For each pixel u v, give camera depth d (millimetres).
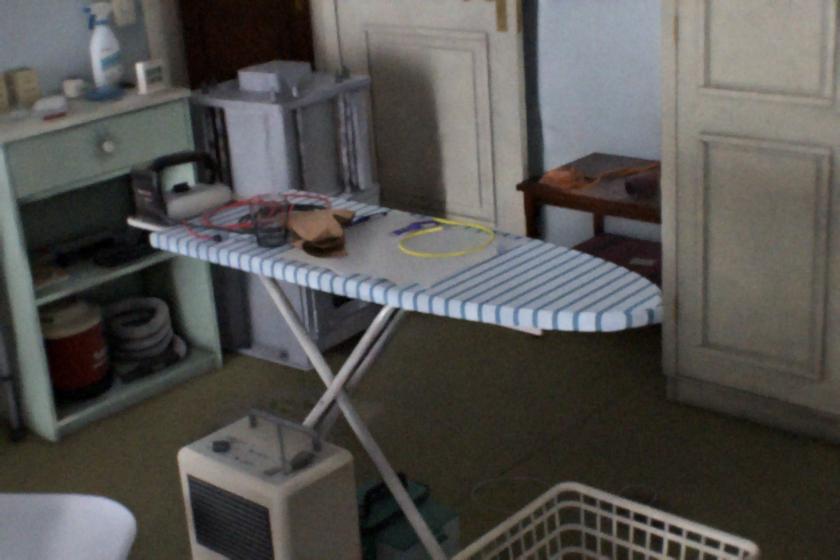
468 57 4290
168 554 3016
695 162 3290
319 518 2358
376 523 2654
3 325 3616
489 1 4099
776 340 3285
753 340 3331
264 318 4140
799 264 3176
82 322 3684
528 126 4410
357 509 2443
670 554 2873
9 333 3606
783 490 3103
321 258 2272
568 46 4199
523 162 4292
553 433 3469
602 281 2069
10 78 3610
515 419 3565
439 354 4033
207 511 2437
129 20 3970
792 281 3203
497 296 2037
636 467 3260
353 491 2419
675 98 3272
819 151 3041
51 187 3459
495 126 4312
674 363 3527
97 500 2375
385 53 4538
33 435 3676
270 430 2500
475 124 4359
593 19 4103
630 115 4119
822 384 3238
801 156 3088
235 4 5232
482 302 2016
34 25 3734
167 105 3704
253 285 4122
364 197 4080
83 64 3882
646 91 4052
